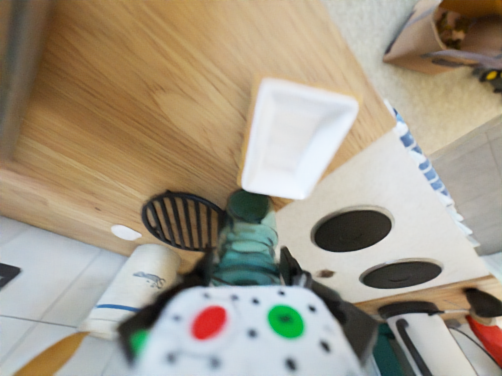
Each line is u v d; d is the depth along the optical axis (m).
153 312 0.100
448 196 0.417
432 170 0.371
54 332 0.283
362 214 0.268
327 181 0.238
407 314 0.500
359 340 0.083
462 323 0.640
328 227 0.295
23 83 0.162
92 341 0.303
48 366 0.226
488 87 0.838
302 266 0.417
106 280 0.367
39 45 0.146
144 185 0.253
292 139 0.170
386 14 0.694
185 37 0.139
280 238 0.340
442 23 0.681
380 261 0.379
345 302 0.107
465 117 0.934
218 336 0.069
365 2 0.676
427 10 0.566
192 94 0.167
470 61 0.613
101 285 0.357
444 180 1.217
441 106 0.905
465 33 0.706
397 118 0.301
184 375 0.056
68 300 0.315
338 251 0.347
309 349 0.065
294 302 0.090
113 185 0.257
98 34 0.140
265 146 0.176
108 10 0.131
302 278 0.121
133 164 0.228
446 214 0.268
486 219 1.459
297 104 0.138
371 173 0.225
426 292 0.462
